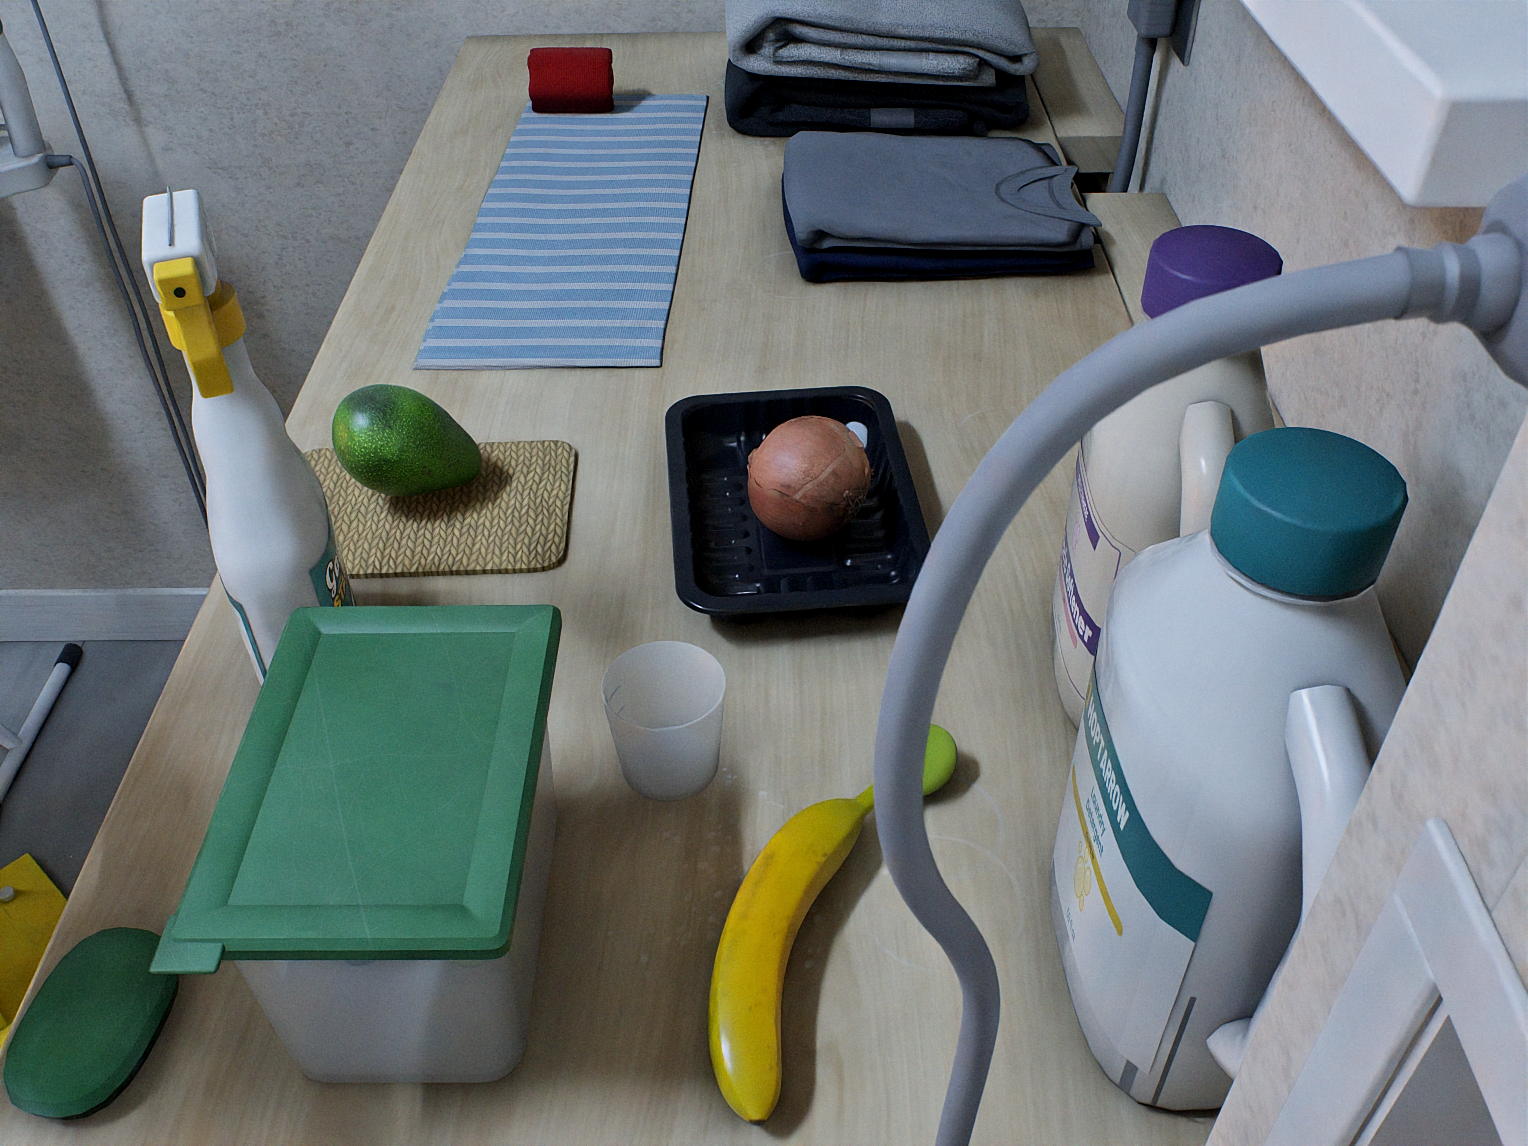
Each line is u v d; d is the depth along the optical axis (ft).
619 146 4.071
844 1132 1.749
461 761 1.711
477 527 2.685
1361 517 1.292
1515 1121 0.728
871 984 1.914
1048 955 1.946
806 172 3.646
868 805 2.086
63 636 6.787
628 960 1.949
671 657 2.419
